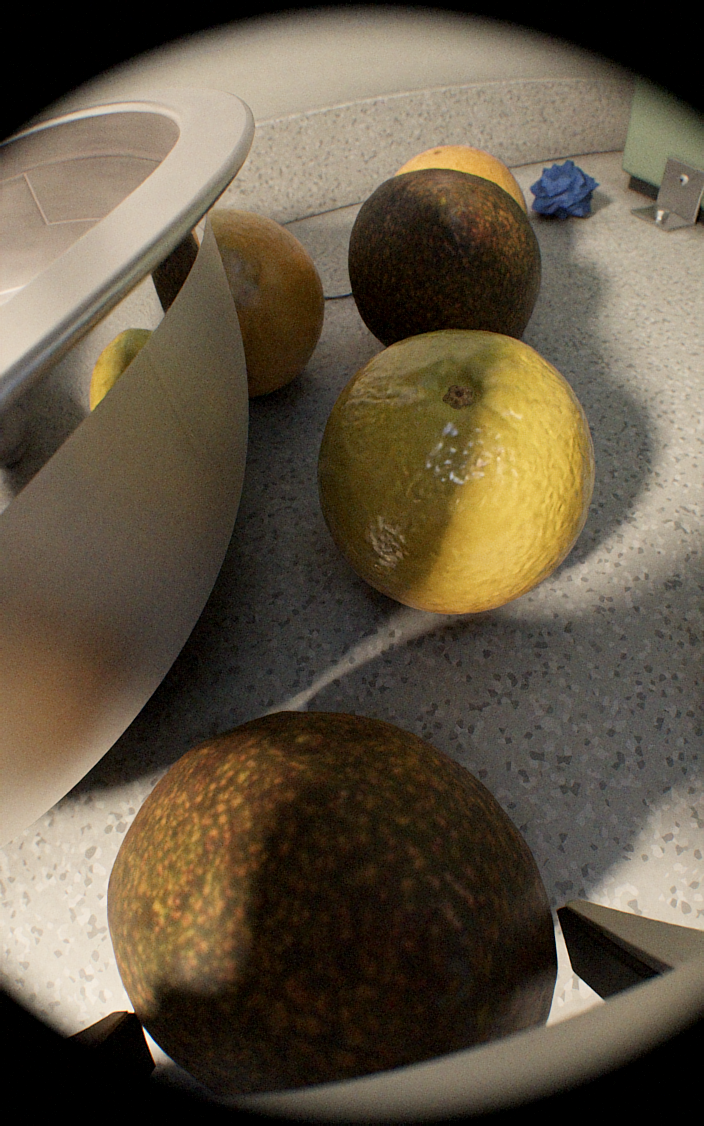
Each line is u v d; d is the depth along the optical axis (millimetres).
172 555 84
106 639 74
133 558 74
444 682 149
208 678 156
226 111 80
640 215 312
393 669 153
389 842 62
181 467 81
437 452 104
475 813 73
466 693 147
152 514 76
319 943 54
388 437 108
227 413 97
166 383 74
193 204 52
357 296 180
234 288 170
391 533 112
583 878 117
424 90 304
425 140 333
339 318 262
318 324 201
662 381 216
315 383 232
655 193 326
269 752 77
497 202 152
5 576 55
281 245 177
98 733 85
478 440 103
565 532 115
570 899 115
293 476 201
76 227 165
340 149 314
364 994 51
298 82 280
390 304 169
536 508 106
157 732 147
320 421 217
